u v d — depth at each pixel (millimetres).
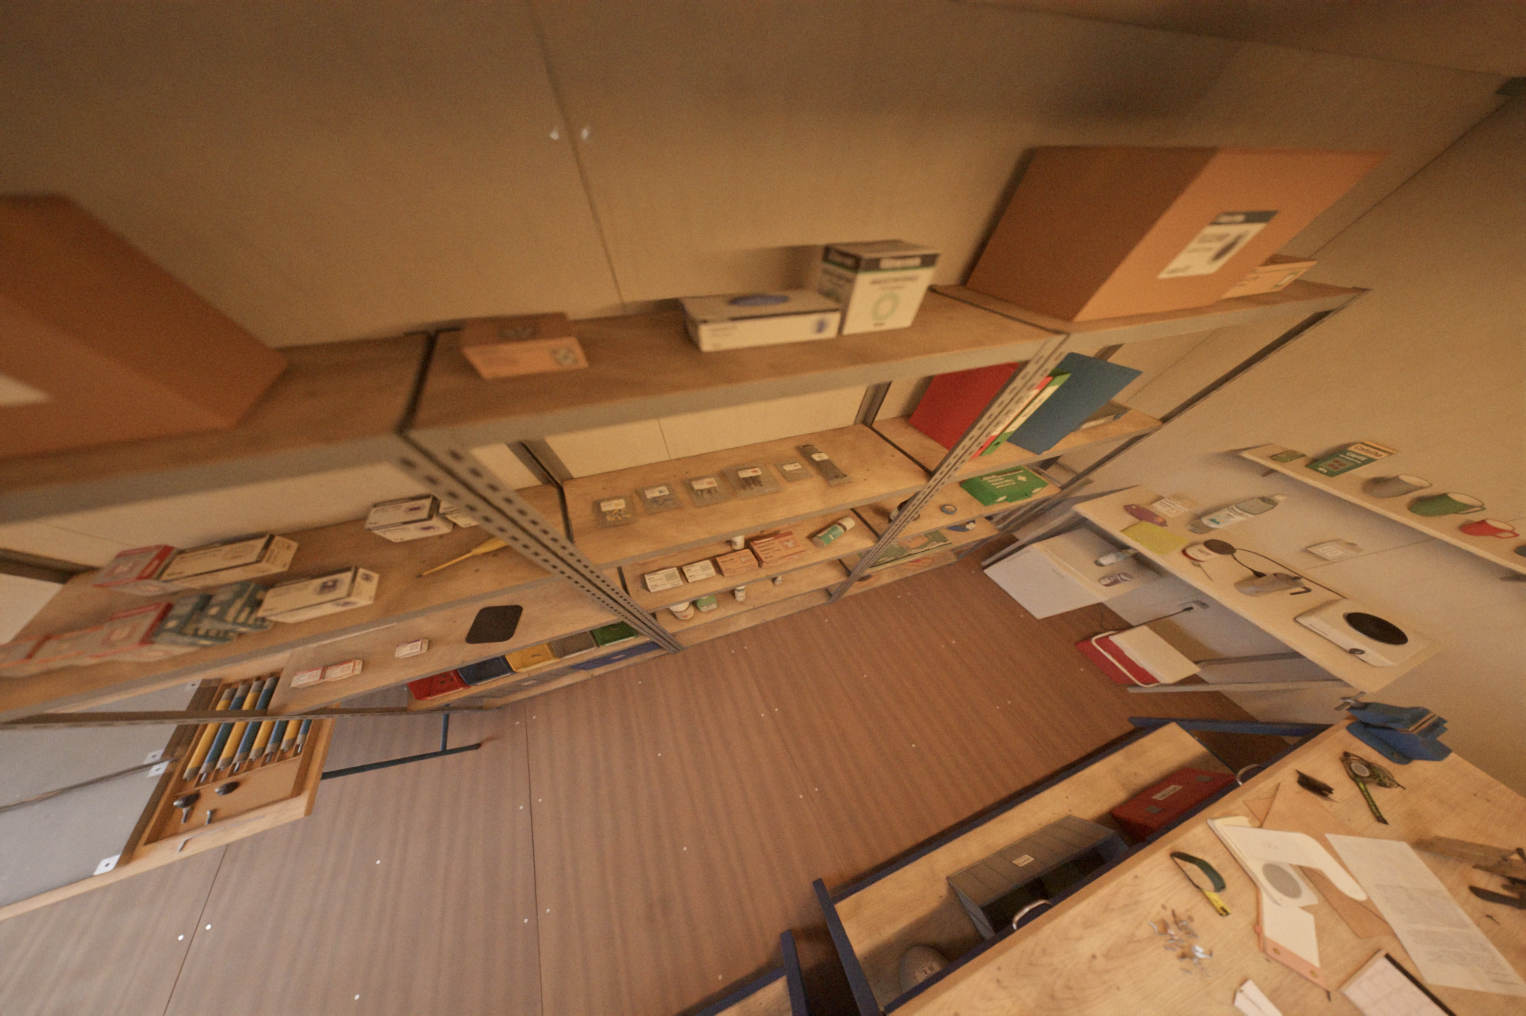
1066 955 769
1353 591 1397
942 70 509
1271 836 847
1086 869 1262
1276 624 1317
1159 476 1783
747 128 497
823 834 1500
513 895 1368
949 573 2430
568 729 1757
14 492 315
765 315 520
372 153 415
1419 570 1254
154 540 751
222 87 352
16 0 293
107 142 358
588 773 1635
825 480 990
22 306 273
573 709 1819
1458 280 1018
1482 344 1024
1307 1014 720
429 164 435
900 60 487
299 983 1220
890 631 2133
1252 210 548
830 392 1024
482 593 732
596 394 445
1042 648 2071
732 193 555
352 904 1347
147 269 372
